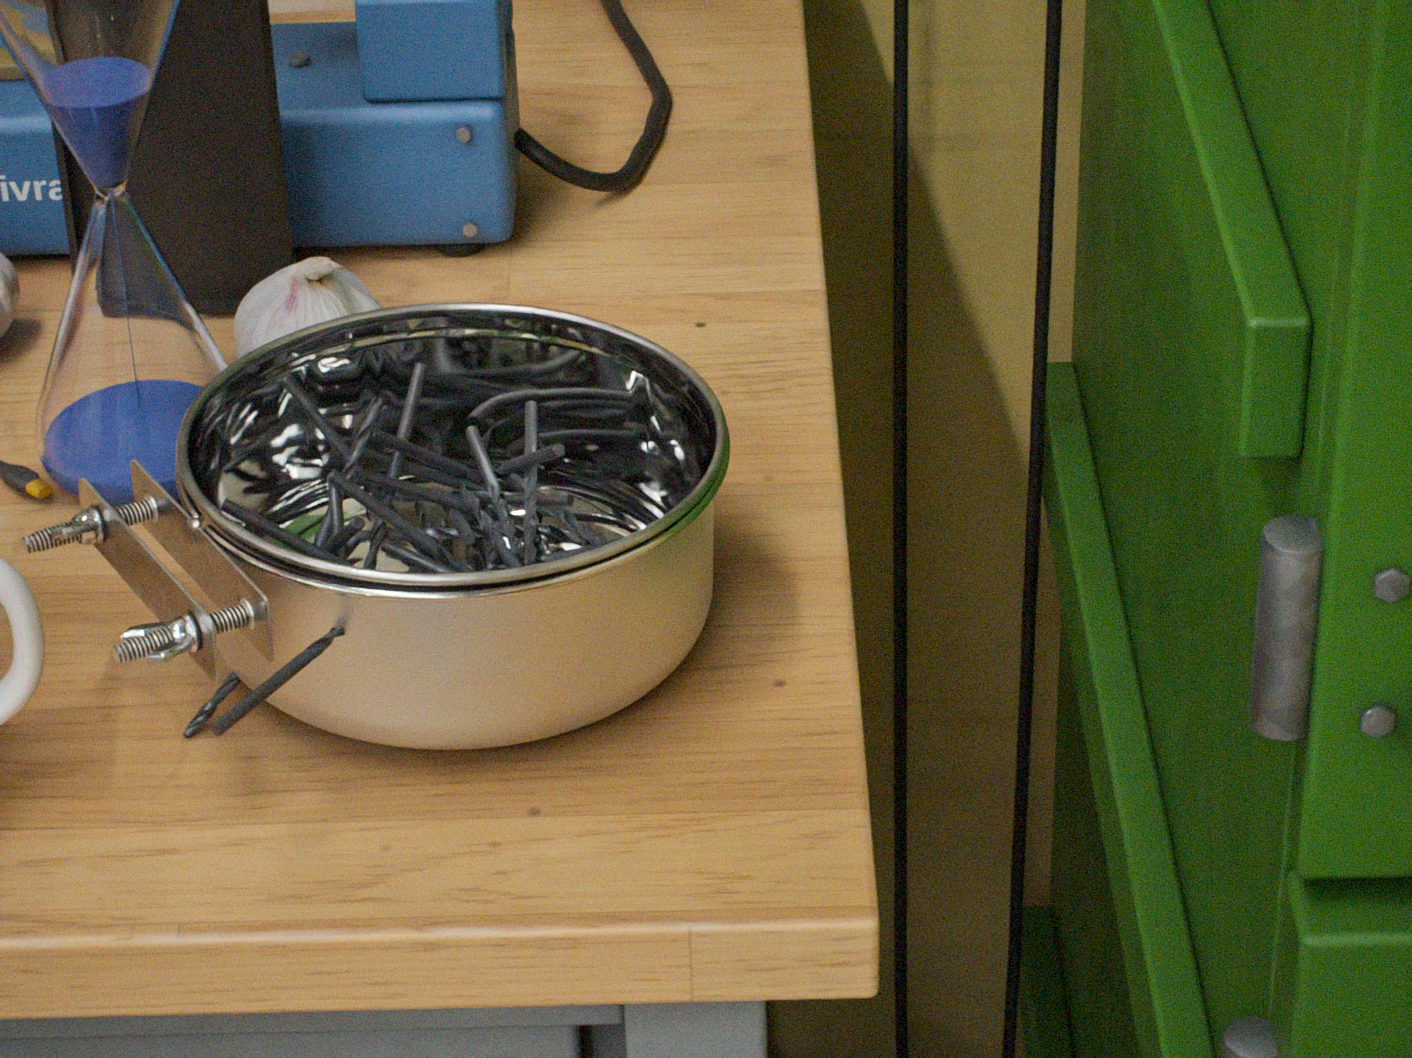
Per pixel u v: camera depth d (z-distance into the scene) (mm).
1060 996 1809
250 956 891
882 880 1941
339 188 1181
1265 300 1017
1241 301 1021
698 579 965
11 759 955
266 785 942
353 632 919
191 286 1169
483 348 1038
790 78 1317
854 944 890
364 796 937
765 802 930
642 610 939
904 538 1727
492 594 904
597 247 1204
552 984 897
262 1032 956
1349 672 1022
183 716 971
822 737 955
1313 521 1015
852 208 1704
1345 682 1024
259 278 1167
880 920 1957
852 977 897
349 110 1168
